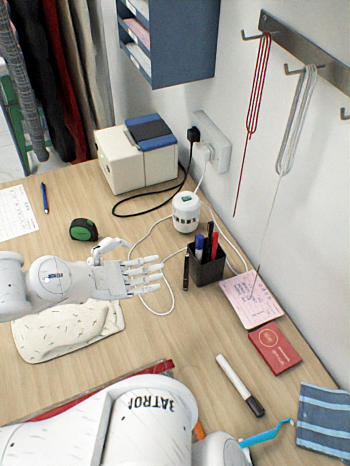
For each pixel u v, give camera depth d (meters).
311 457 0.759
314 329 0.905
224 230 1.133
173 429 0.316
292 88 0.724
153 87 0.931
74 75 1.363
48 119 1.289
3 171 2.418
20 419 0.794
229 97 0.944
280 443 0.774
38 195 1.213
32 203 1.190
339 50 0.598
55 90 1.241
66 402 0.817
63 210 1.173
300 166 0.771
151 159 1.170
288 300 0.977
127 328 0.928
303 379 0.857
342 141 0.649
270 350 0.883
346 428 0.779
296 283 0.917
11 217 1.151
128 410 0.327
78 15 1.177
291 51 0.689
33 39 1.138
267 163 0.877
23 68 1.160
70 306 0.949
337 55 0.604
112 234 1.116
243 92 0.881
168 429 0.313
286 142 0.734
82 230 1.058
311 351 0.899
